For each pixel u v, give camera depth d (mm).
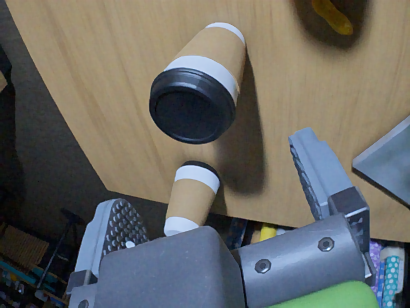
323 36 250
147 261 69
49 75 406
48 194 3103
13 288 6396
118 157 516
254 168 427
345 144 339
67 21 321
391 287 599
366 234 92
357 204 87
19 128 2189
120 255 74
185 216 400
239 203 509
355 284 65
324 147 114
